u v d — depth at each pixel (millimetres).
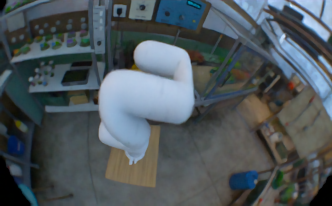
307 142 648
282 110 1264
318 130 498
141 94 157
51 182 360
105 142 247
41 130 687
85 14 714
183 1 599
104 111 142
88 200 470
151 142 634
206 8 726
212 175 1084
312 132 606
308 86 797
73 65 917
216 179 1041
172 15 661
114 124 149
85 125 1090
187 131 1534
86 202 439
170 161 1143
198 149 1354
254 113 2359
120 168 453
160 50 229
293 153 1018
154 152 590
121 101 152
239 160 1309
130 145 180
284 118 1205
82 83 841
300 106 926
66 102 941
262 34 1758
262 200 400
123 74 164
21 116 540
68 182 499
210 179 1036
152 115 169
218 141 1523
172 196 807
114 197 627
